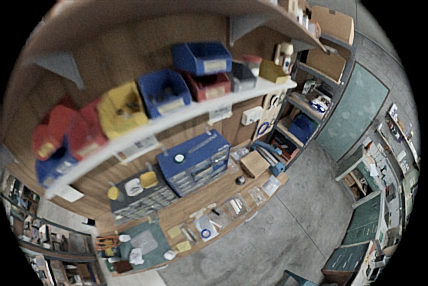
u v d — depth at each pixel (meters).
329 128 1.638
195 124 0.589
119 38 0.171
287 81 0.454
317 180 1.505
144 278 0.755
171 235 0.583
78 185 0.360
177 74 0.255
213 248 1.090
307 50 0.581
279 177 0.799
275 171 0.784
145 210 0.599
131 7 0.079
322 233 0.945
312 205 1.264
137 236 0.551
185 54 0.224
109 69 0.219
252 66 0.451
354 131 1.096
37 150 0.070
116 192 0.425
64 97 0.142
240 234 1.181
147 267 0.427
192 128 0.596
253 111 0.737
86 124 0.248
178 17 0.207
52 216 0.817
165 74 0.324
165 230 0.600
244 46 0.391
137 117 0.222
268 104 0.786
